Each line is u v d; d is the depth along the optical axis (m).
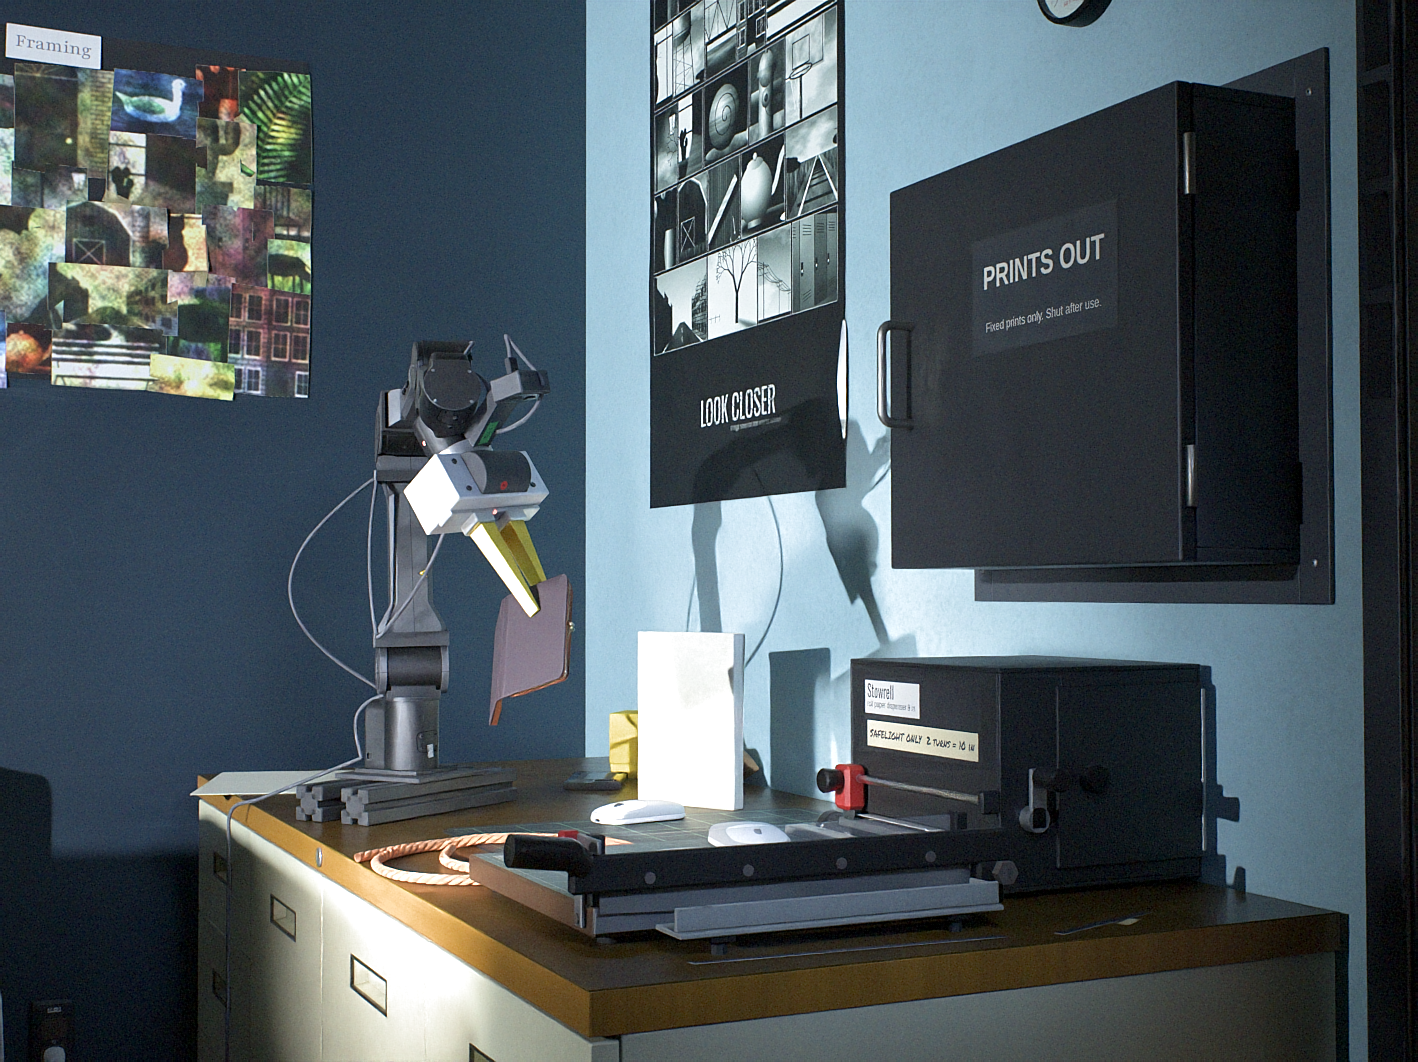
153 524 2.686
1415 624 1.386
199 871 2.522
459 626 2.888
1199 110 1.453
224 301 2.737
